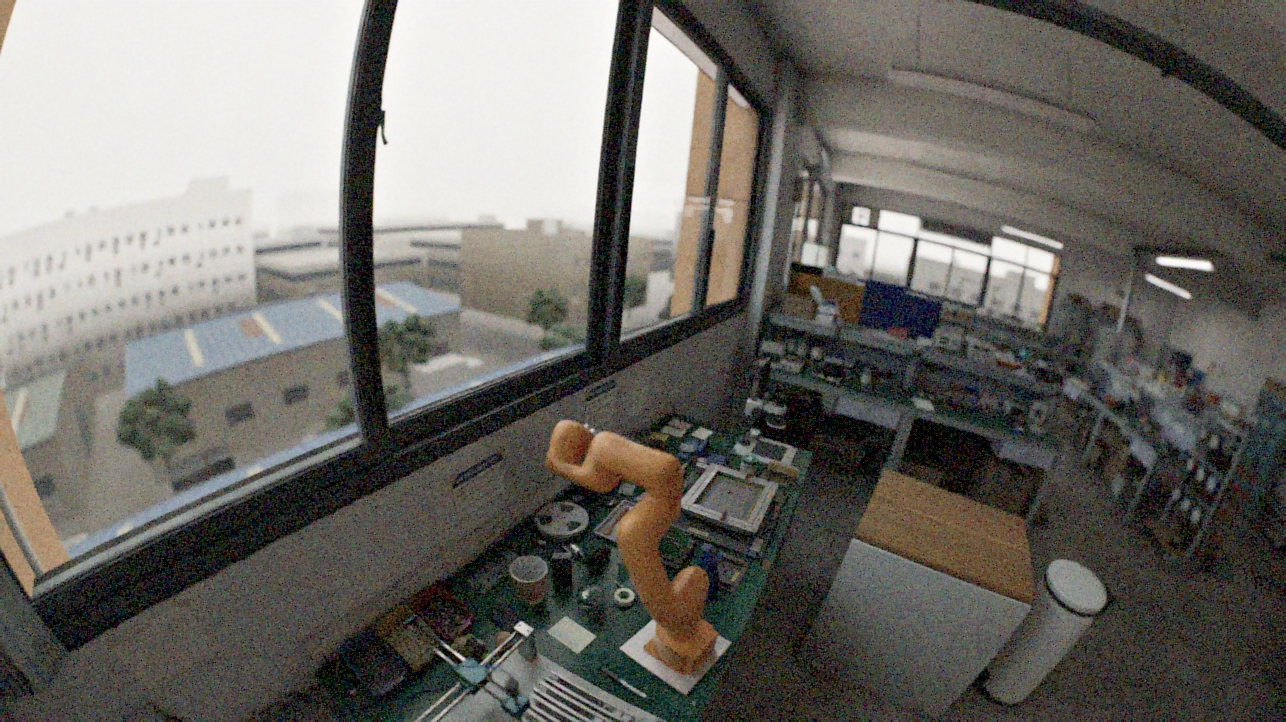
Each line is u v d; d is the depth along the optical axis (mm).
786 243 3721
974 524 1475
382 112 646
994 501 2658
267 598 594
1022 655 1231
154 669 316
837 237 8347
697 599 829
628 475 839
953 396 2943
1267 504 1629
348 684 690
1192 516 1719
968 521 1497
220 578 497
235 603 523
